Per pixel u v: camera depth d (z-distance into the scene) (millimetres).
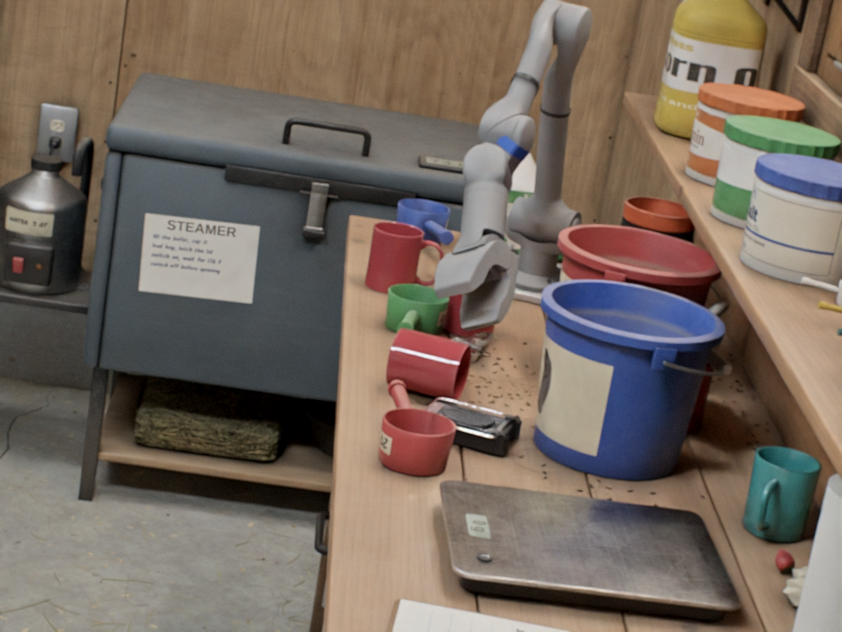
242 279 4178
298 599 4065
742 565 2315
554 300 2576
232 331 4214
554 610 2115
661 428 2496
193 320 4204
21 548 4079
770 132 2615
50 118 4729
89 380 4976
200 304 4193
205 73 4747
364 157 4152
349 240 3372
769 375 2882
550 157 3140
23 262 4262
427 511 2312
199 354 4228
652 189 4190
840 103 2729
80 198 4342
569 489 2453
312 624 3692
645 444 2496
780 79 3174
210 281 4177
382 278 3104
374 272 3110
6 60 4724
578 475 2503
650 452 2504
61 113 4726
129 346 4218
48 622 3794
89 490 4343
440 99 4781
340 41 4731
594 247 2929
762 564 2328
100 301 4186
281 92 4766
